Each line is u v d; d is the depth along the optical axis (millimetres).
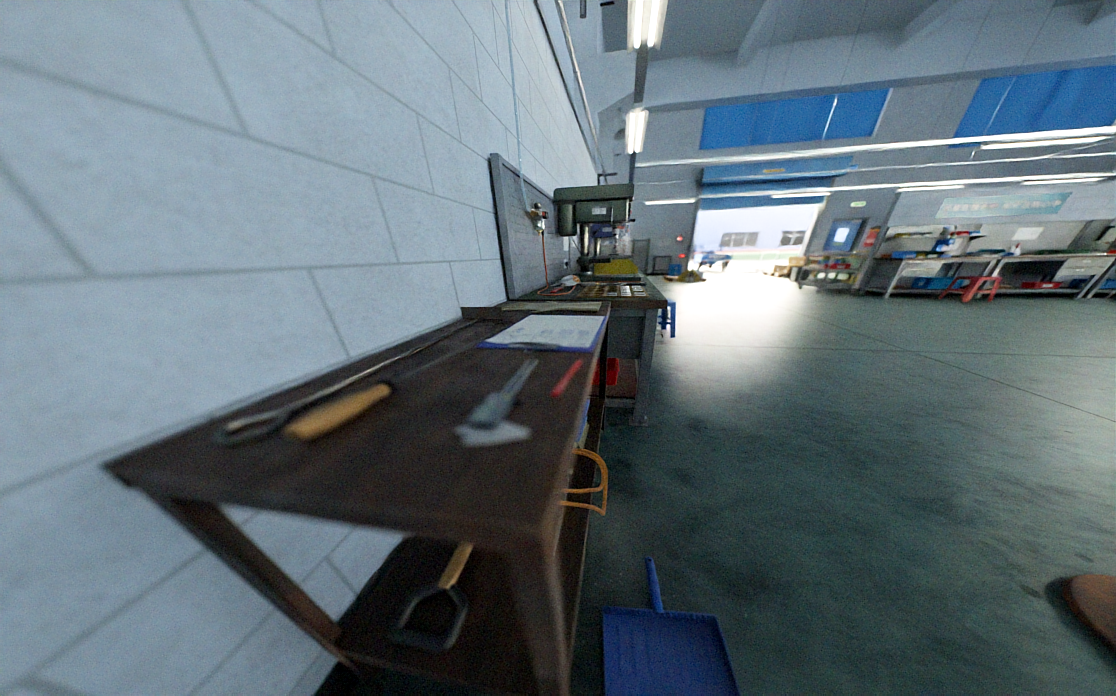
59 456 255
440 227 758
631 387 1533
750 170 8372
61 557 259
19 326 234
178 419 323
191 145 320
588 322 748
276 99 393
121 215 278
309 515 235
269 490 227
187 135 316
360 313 541
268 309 399
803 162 8089
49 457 250
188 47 313
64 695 264
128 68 277
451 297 827
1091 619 642
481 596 555
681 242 9976
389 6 561
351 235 513
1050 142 3732
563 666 357
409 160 637
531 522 195
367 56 522
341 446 279
